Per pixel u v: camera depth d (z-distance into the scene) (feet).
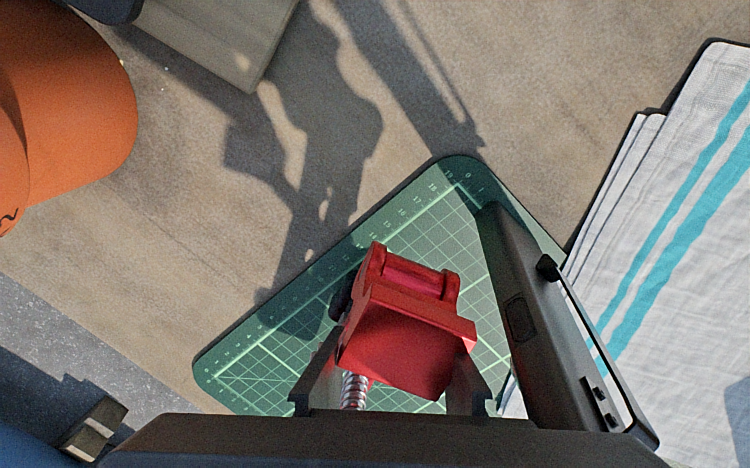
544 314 0.518
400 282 0.587
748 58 0.666
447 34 0.683
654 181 0.742
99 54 0.699
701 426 0.941
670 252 0.793
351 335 0.499
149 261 0.892
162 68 0.732
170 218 0.848
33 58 0.608
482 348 0.915
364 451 0.285
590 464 0.277
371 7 0.674
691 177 0.735
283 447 0.287
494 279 0.614
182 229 0.856
